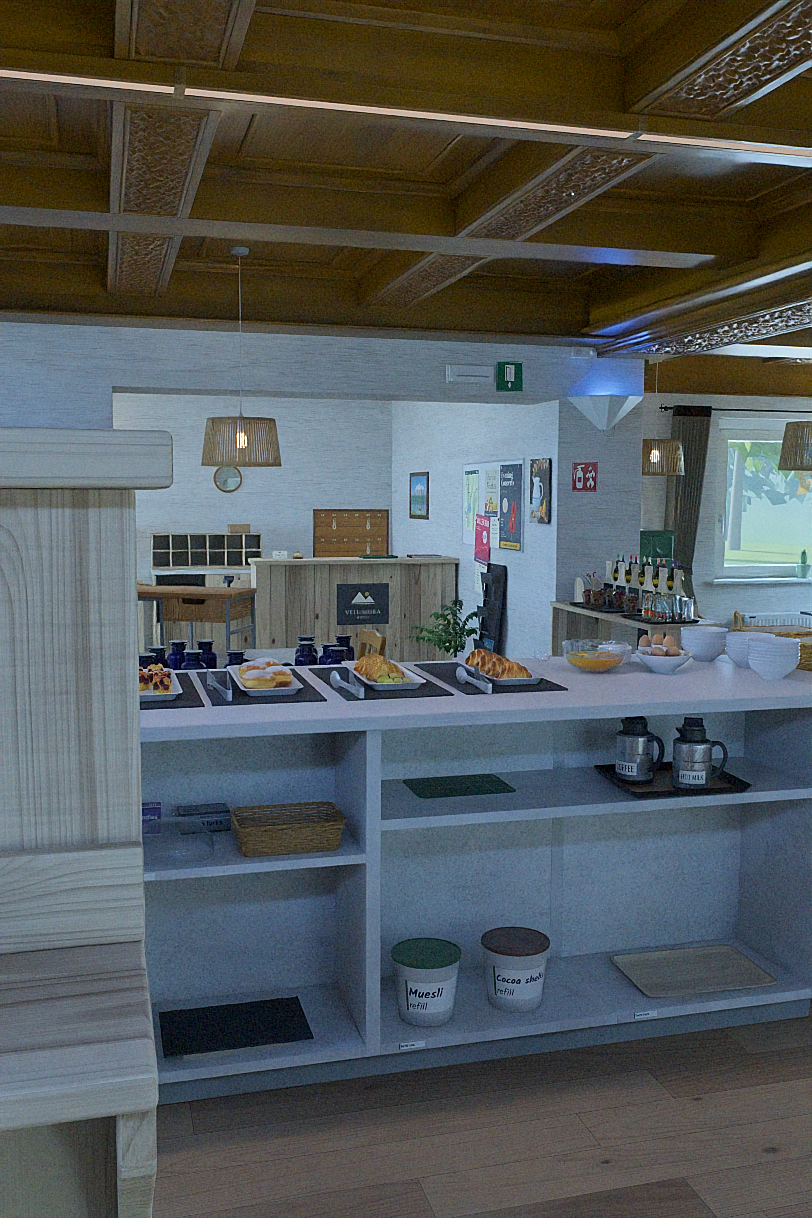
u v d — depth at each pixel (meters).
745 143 3.279
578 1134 2.834
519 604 8.014
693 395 8.505
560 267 6.261
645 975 3.489
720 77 2.875
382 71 2.972
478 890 3.534
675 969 3.534
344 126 3.889
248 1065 2.954
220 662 5.683
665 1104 2.976
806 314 5.389
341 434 11.265
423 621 9.322
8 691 0.772
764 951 3.650
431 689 3.293
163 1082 2.897
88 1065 0.619
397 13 2.933
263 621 8.963
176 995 3.307
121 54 2.754
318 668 3.683
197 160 3.624
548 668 3.751
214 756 3.267
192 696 3.159
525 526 7.867
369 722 2.930
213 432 5.775
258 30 2.877
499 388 7.009
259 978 3.370
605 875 3.649
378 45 2.962
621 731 3.385
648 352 6.829
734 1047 3.287
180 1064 2.937
